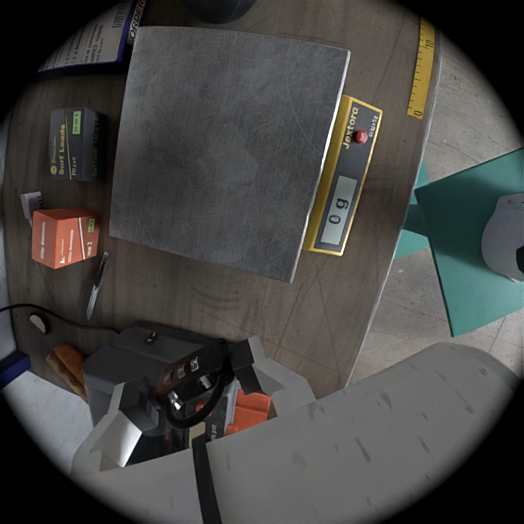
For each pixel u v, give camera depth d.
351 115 0.298
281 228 0.329
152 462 0.067
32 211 0.396
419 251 1.199
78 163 0.341
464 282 0.483
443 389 0.063
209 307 0.421
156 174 0.336
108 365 0.320
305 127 0.296
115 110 0.365
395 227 0.349
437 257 0.481
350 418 0.065
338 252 0.353
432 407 0.060
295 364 0.423
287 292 0.395
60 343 0.496
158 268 0.417
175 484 0.059
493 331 1.230
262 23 0.309
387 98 0.311
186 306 0.427
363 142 0.305
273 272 0.344
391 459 0.053
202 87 0.301
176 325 0.438
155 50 0.297
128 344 0.371
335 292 0.384
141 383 0.107
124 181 0.344
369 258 0.365
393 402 0.065
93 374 0.299
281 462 0.059
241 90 0.296
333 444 0.060
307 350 0.414
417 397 0.064
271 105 0.296
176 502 0.055
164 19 0.323
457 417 0.055
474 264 0.472
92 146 0.351
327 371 0.418
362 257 0.366
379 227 0.352
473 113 1.010
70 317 0.474
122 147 0.333
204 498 0.052
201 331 0.434
